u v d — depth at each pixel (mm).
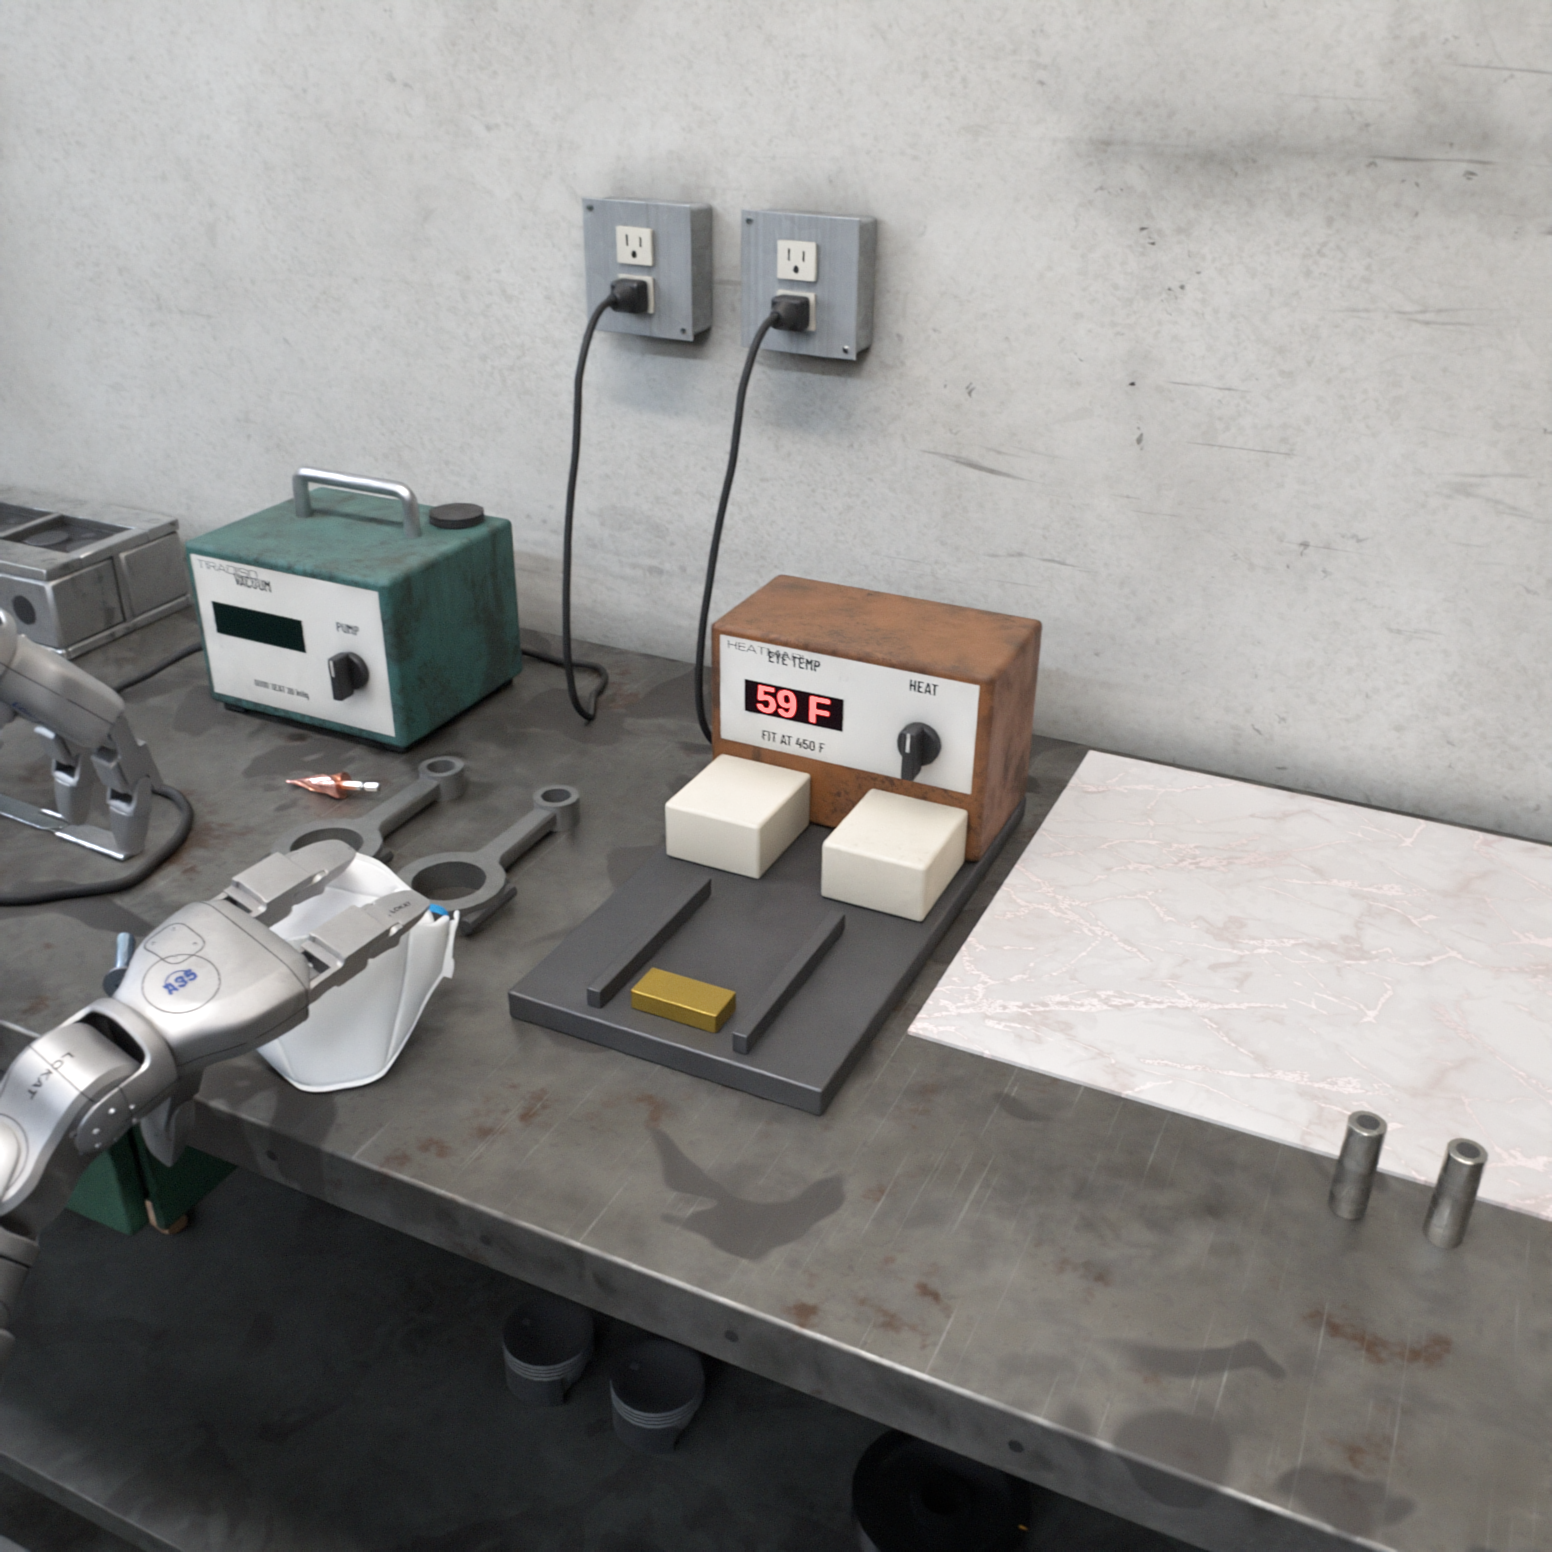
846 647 1082
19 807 1205
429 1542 1312
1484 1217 826
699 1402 1398
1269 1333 754
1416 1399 719
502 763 1285
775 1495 1357
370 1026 908
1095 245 1156
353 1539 1313
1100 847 1166
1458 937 1062
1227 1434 702
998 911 1086
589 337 1235
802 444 1336
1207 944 1051
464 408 1477
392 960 911
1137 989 1004
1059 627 1304
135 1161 1022
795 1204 831
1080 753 1312
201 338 1585
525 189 1346
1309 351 1122
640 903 1059
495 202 1365
